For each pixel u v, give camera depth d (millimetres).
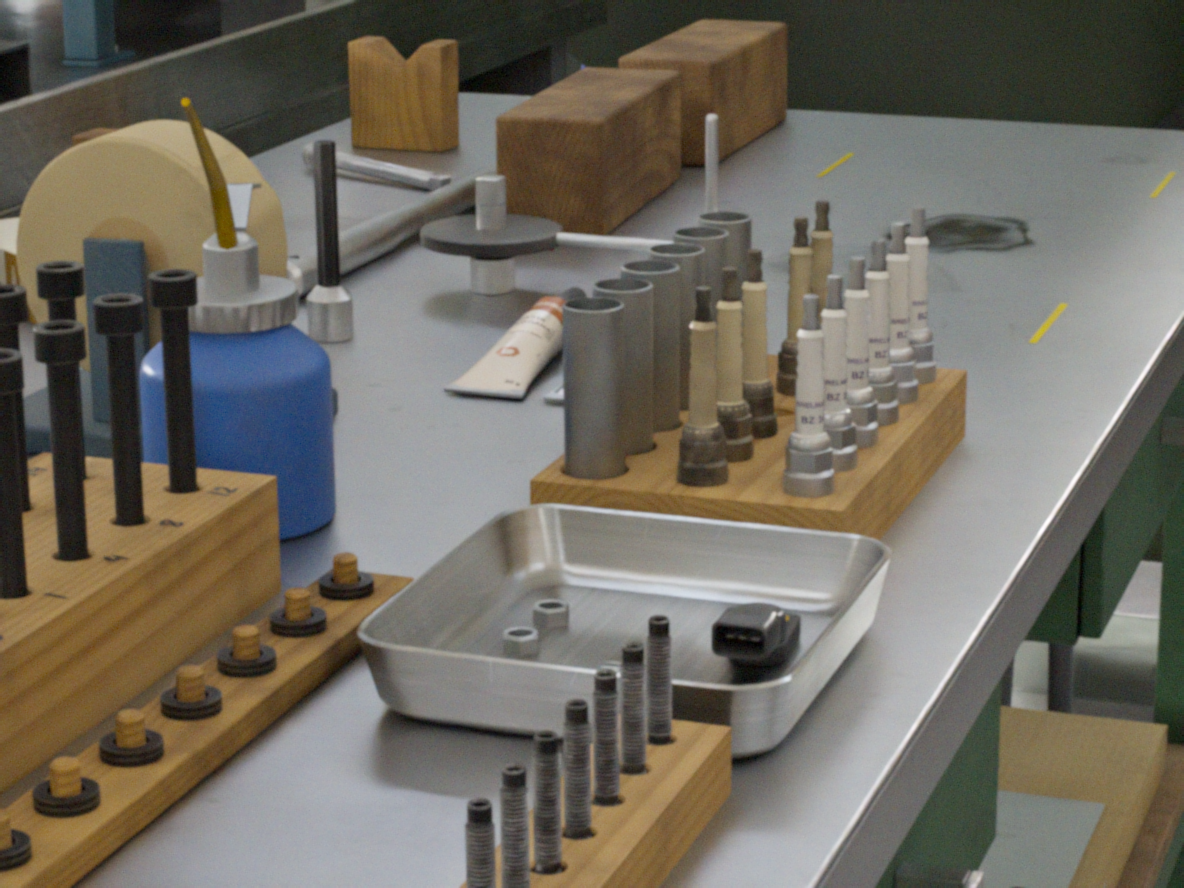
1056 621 1492
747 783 879
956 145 1918
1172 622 1994
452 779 884
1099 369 1352
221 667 939
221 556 1005
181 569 977
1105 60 2675
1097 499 1236
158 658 966
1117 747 1926
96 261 1206
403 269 1569
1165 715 2015
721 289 1201
